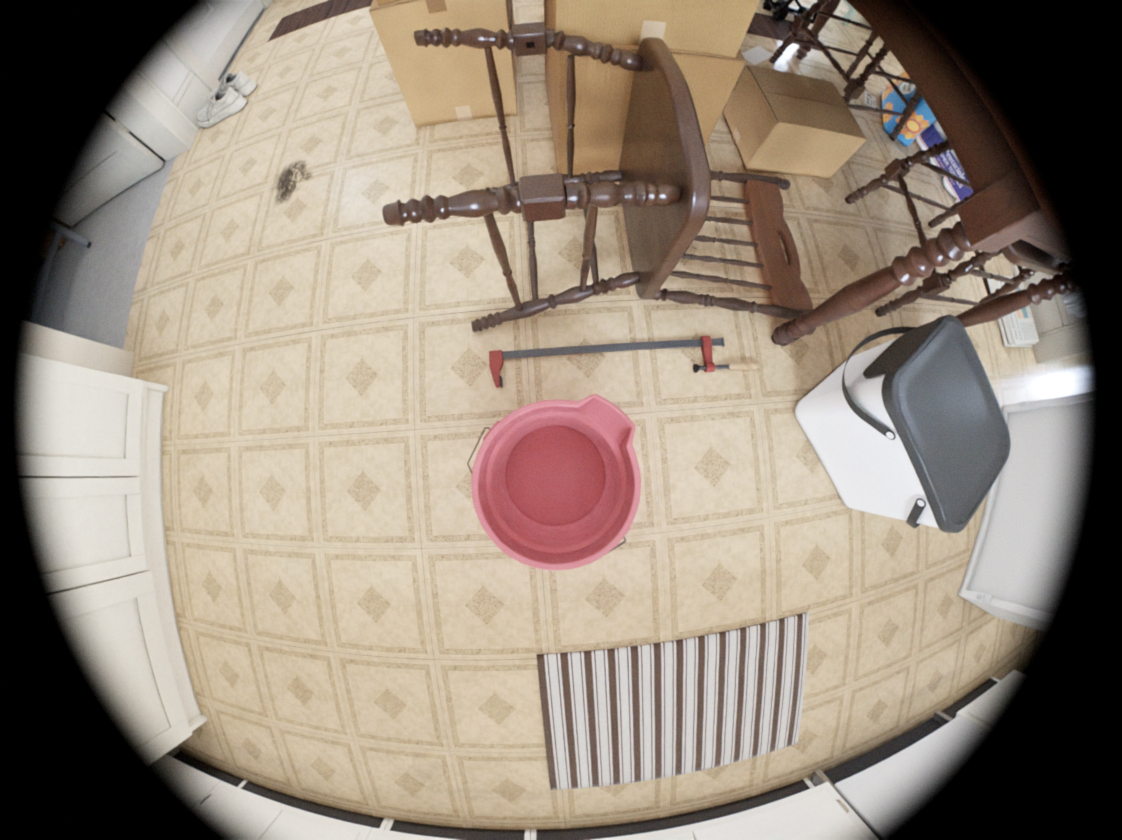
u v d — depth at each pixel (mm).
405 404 876
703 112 718
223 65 1056
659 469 855
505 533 641
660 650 790
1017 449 767
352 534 836
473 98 905
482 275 917
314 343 897
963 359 550
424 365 888
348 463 858
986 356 893
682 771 740
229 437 866
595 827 720
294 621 804
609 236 930
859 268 925
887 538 824
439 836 679
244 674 777
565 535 731
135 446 728
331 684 783
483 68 804
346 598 815
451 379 883
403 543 834
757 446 860
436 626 808
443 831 700
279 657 789
